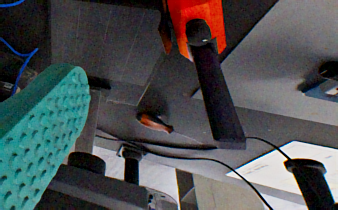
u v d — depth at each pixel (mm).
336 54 251
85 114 79
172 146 503
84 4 286
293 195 503
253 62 287
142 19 277
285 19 239
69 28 323
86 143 340
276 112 338
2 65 468
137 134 512
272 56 274
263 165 450
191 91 360
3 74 492
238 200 1503
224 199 1522
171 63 330
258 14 245
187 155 515
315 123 334
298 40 251
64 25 322
